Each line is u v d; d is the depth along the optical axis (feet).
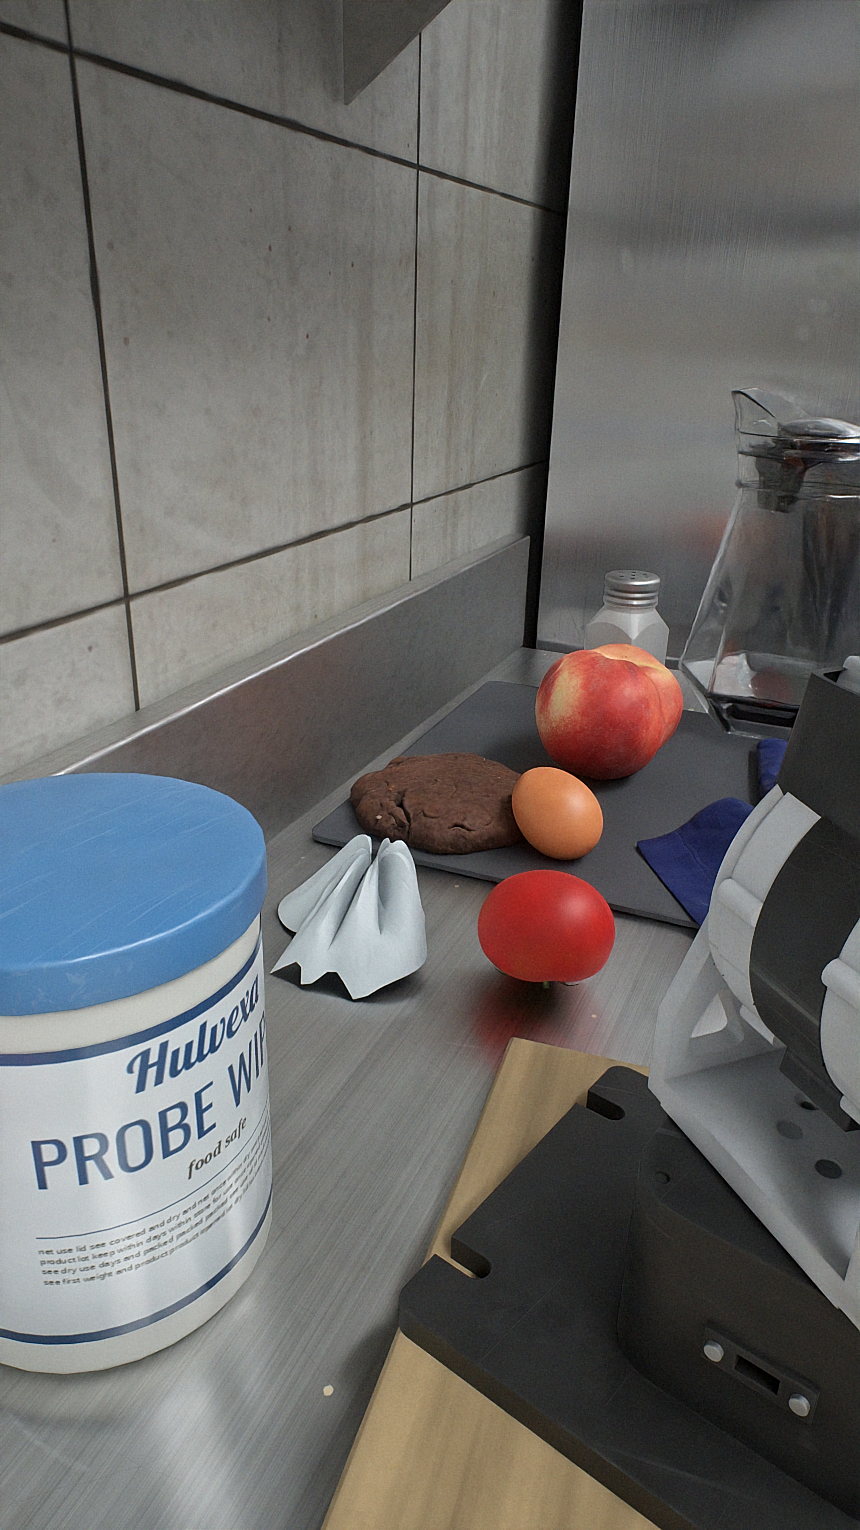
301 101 1.657
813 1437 0.764
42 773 1.311
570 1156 1.081
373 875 1.499
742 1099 0.854
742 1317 0.771
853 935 0.663
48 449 1.301
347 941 1.459
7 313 1.207
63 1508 0.820
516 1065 1.255
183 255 1.466
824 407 2.520
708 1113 0.838
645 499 2.774
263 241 1.631
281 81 1.600
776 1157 0.796
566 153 2.800
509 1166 1.105
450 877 1.750
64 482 1.336
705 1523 0.758
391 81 1.898
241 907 0.839
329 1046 1.336
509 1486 0.806
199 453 1.581
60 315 1.280
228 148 1.514
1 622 1.283
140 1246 0.873
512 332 2.683
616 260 2.593
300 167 1.686
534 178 2.623
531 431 2.964
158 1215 0.871
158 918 0.784
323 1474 0.847
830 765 0.714
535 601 3.308
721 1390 0.807
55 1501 0.825
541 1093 1.211
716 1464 0.797
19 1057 0.768
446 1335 0.889
